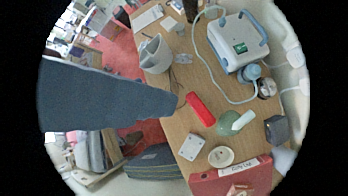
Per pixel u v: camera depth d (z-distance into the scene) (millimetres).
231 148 259
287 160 121
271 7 109
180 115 327
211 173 255
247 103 253
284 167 119
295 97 151
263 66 235
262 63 236
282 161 135
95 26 1396
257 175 175
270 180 154
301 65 88
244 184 182
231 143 261
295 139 159
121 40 1728
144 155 923
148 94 79
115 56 1742
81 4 1746
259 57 176
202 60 306
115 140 1108
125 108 61
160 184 569
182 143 318
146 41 391
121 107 58
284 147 163
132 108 66
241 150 246
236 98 267
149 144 1332
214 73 296
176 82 328
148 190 516
